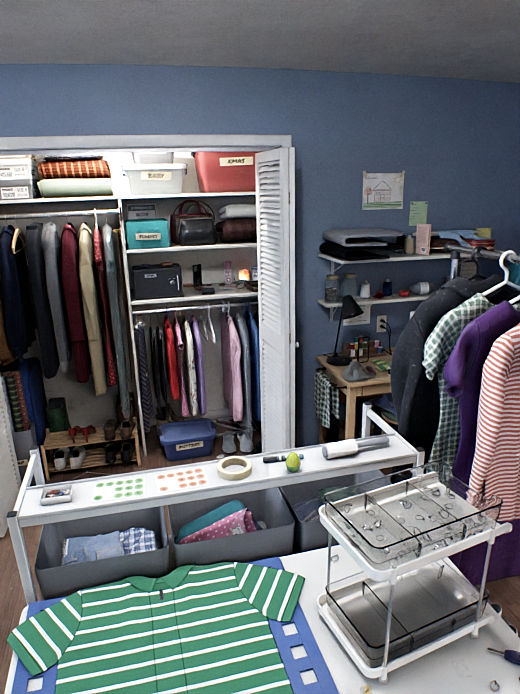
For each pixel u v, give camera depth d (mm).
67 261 2935
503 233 3401
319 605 1270
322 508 1214
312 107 2834
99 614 1293
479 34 2096
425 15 1863
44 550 1518
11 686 1100
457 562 1661
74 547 1684
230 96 2705
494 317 1415
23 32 1935
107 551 1625
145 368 3414
